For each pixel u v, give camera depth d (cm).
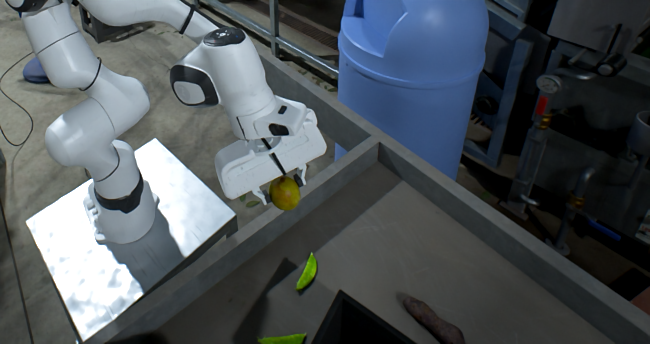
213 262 85.7
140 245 101.4
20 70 306.3
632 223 135.3
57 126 86.3
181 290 82.7
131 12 79.6
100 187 96.8
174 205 110.3
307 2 345.2
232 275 89.7
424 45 125.6
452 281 83.6
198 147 218.6
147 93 97.4
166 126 235.6
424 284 83.7
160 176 119.4
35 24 90.1
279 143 71.7
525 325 76.2
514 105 155.1
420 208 98.0
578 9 126.4
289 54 283.0
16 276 168.6
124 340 78.0
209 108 244.7
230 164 70.4
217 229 102.7
